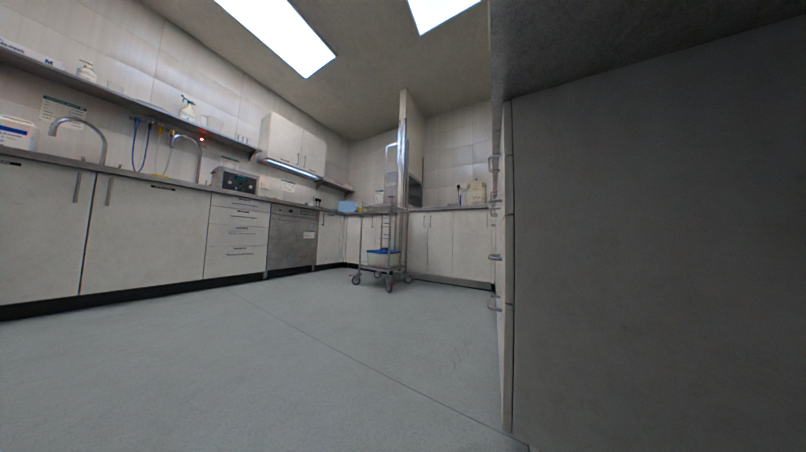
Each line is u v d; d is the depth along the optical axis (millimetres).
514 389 345
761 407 211
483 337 880
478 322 1045
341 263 2763
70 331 741
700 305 243
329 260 2477
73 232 901
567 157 333
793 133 215
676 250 258
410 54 1787
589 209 312
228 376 566
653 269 268
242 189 1708
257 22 1496
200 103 1699
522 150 373
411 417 465
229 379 555
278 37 1617
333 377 592
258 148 1992
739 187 234
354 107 2581
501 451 390
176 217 1233
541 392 324
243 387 529
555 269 330
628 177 290
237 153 1974
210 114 1766
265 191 2239
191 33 1605
